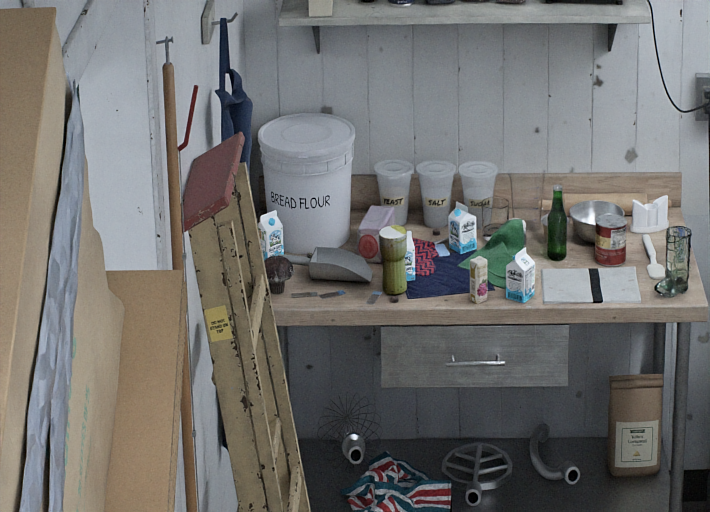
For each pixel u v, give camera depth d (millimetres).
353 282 5309
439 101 5659
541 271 5332
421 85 5645
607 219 5366
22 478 1039
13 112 1104
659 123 5652
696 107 5520
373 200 5741
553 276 5298
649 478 5722
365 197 5739
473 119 5673
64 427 1162
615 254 5338
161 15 3926
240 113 4695
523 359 5204
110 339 1338
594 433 5993
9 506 1014
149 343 1375
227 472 5104
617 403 5673
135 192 3805
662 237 5517
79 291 1242
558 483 5717
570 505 5605
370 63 5630
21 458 1039
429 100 5659
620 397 5670
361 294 5240
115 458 1332
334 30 5601
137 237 3837
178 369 1373
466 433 6011
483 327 5178
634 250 5443
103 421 1311
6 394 1009
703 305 5122
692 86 5609
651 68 5597
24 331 1058
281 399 4605
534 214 5688
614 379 5678
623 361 5908
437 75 5633
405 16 5323
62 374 1153
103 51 3712
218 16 4953
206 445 4651
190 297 4375
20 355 1046
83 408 1237
